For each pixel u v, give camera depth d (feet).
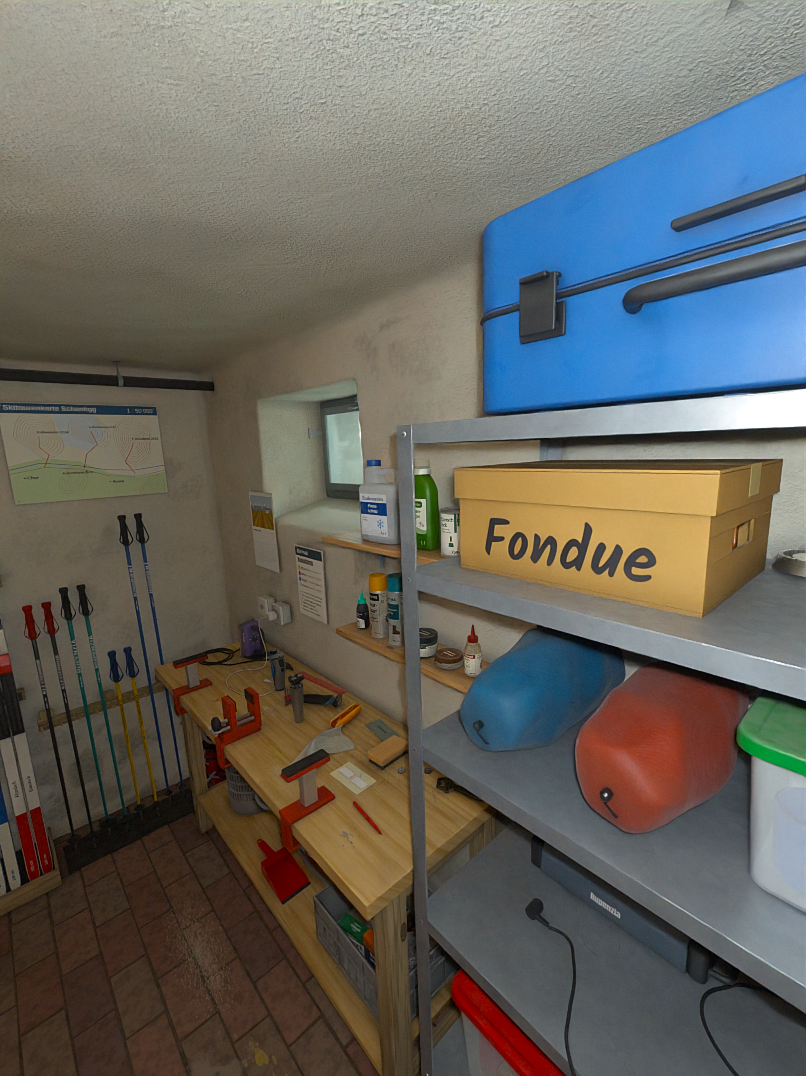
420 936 3.114
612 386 1.699
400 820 4.023
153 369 7.767
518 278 1.906
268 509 7.084
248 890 6.626
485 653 4.323
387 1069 3.975
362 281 4.049
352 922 5.136
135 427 7.713
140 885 6.766
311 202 2.725
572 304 1.760
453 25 1.628
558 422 1.829
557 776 2.490
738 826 2.129
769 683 1.448
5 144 2.139
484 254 2.038
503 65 1.796
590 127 2.175
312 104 1.975
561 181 2.605
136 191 2.558
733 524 1.916
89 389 7.263
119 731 8.139
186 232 3.045
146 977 5.568
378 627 4.878
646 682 2.356
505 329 1.987
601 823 2.174
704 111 2.087
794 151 1.255
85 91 1.854
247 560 8.098
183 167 2.351
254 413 7.009
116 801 8.230
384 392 4.828
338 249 3.377
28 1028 5.110
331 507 7.066
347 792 4.375
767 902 1.779
